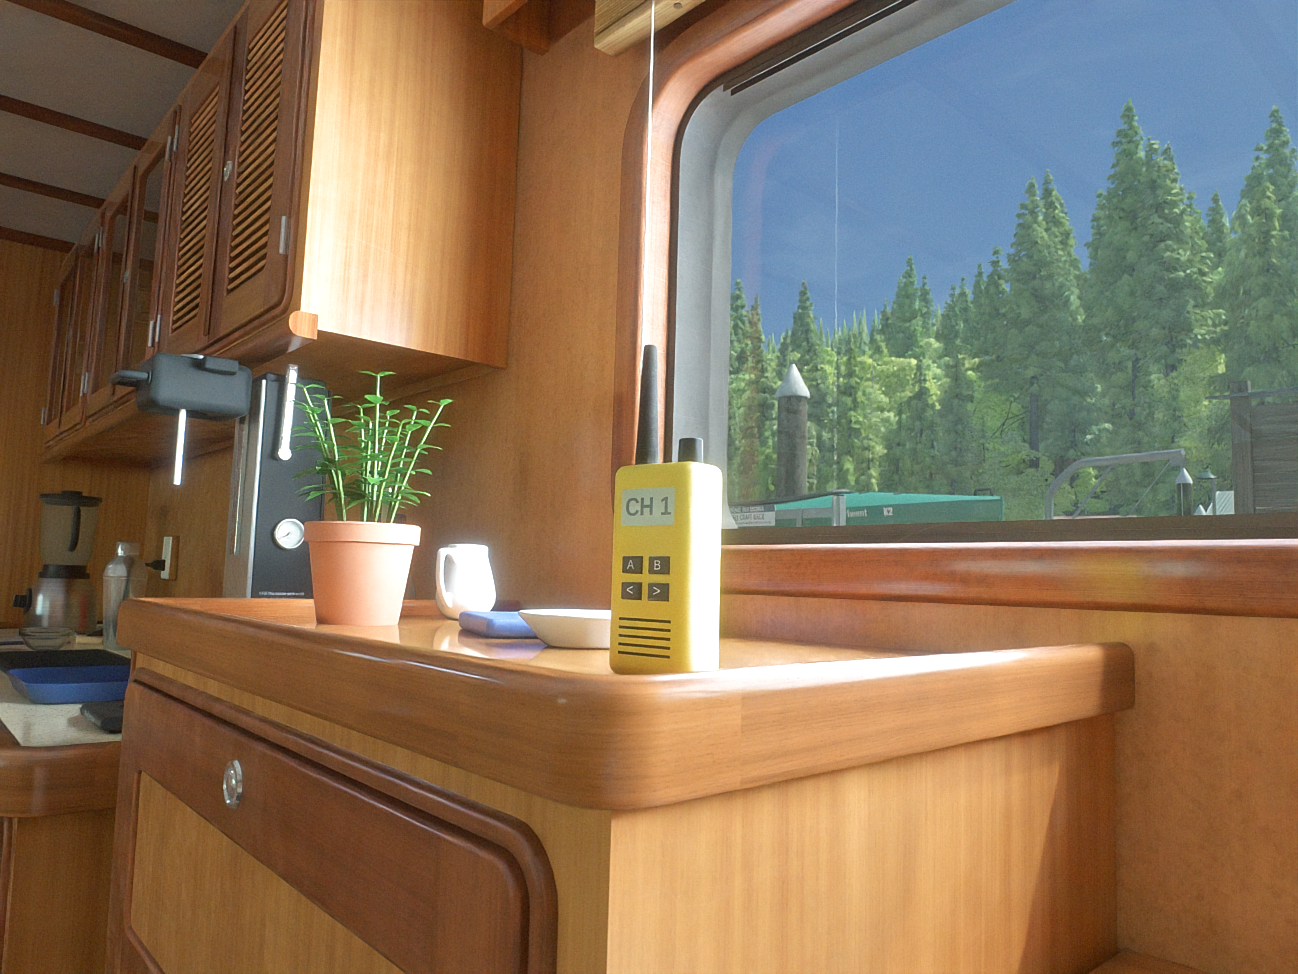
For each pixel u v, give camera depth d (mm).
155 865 713
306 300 1052
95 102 1803
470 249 1206
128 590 1960
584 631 631
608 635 637
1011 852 503
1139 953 579
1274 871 533
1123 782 602
